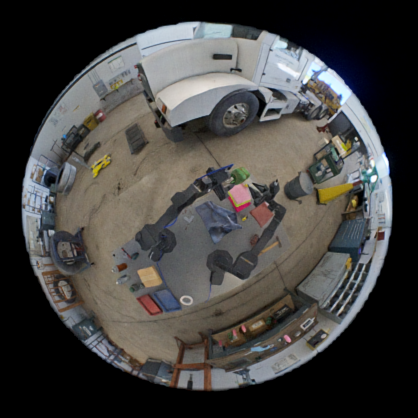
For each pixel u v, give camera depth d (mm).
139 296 790
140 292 800
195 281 839
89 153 1955
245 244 894
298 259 1642
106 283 1515
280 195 1857
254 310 1476
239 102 1253
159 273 846
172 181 1893
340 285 676
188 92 877
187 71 810
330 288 768
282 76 761
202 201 955
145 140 2073
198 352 1072
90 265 1424
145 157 1989
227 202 954
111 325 1191
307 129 2276
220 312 1489
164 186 1878
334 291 691
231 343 955
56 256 625
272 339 598
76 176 1986
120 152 2040
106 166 1986
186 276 847
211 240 901
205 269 859
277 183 428
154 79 770
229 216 930
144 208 1814
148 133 2111
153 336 1276
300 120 2347
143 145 1962
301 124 2301
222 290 823
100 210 1803
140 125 2182
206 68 817
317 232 1724
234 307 1507
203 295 814
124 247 879
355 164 2263
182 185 1880
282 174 1932
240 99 1176
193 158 1969
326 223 1753
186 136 2066
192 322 1434
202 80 869
